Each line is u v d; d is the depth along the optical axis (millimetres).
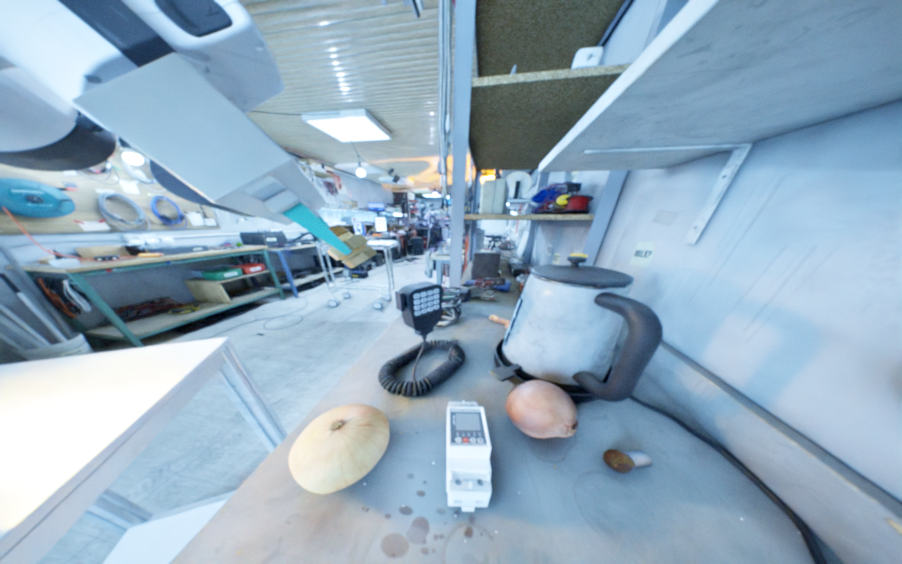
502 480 211
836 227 193
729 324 267
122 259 1523
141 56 119
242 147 124
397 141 2624
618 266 498
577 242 735
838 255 190
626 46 561
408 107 1835
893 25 104
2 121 146
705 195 314
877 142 177
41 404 304
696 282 313
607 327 265
